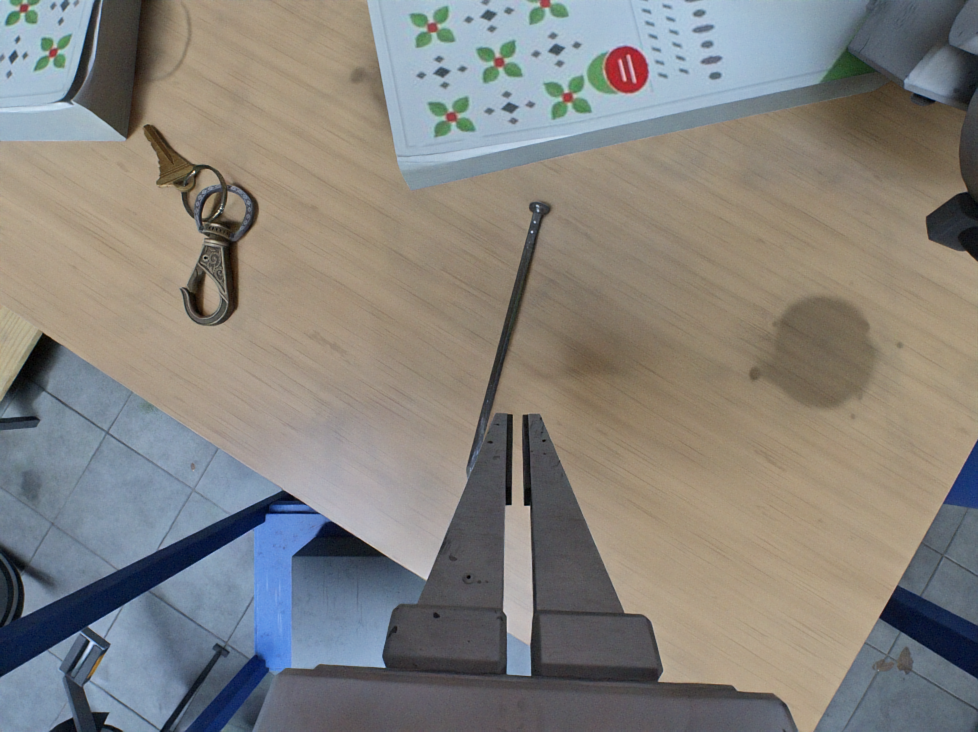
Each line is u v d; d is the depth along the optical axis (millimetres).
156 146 247
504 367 238
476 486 119
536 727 63
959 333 231
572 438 235
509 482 122
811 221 237
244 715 1095
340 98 249
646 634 84
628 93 215
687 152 241
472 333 240
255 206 248
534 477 121
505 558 233
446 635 85
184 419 243
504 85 217
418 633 85
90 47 224
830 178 237
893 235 235
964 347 230
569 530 106
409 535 235
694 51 215
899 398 230
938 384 230
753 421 232
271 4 254
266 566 893
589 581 95
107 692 1114
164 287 247
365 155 247
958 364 230
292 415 241
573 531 106
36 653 445
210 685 1102
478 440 230
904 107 238
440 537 235
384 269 243
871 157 237
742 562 229
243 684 808
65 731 827
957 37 83
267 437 241
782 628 226
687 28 216
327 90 250
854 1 214
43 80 220
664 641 228
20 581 1082
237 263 246
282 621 887
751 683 225
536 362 238
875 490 228
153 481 1134
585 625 85
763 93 213
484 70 218
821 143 239
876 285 234
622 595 230
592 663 80
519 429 236
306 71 251
